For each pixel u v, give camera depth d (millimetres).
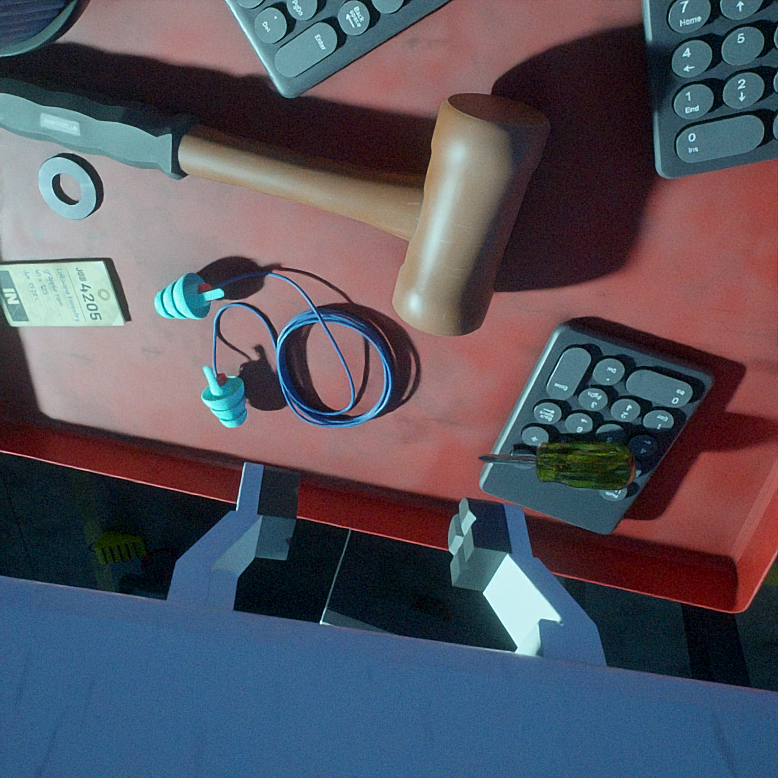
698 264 376
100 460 567
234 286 470
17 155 464
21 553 2570
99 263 487
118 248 481
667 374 403
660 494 462
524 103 358
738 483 441
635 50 332
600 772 128
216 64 393
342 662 136
